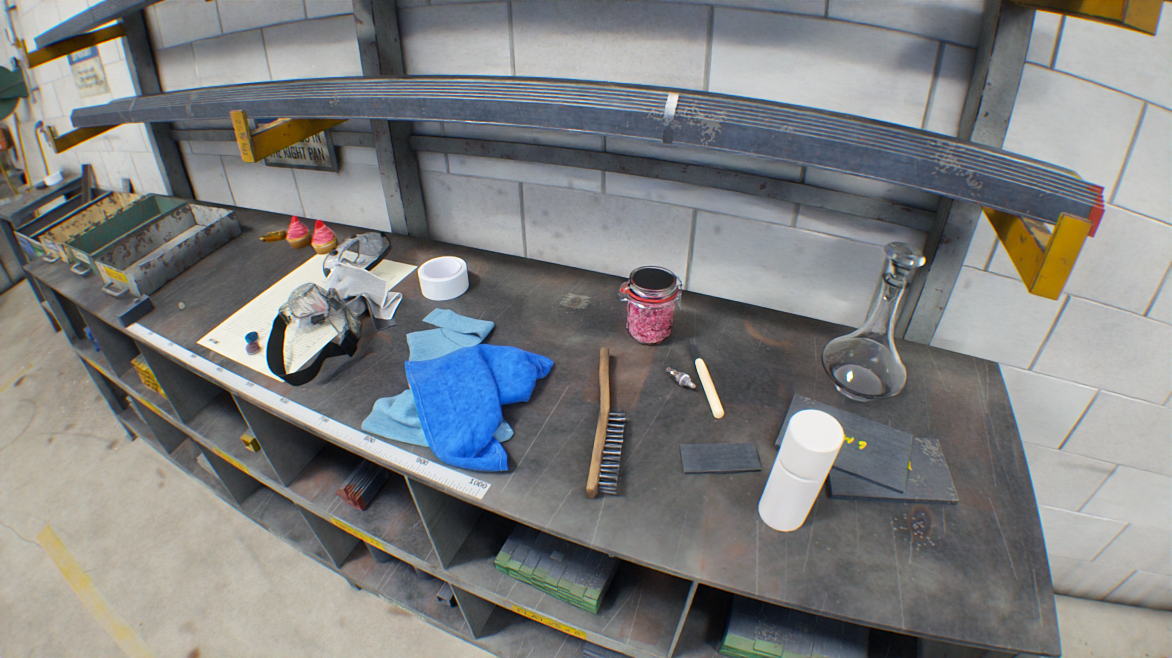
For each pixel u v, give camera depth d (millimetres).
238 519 1593
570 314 1025
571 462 740
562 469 730
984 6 647
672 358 916
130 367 1440
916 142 554
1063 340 874
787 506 605
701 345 943
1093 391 890
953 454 710
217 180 1690
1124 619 1095
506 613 1254
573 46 983
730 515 660
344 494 1071
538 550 945
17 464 1668
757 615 828
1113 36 560
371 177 1386
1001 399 795
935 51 726
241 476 1481
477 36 1043
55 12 1577
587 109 689
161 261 1144
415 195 1309
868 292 1024
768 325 986
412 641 1305
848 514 646
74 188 2141
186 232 1411
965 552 575
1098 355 848
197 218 1434
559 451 756
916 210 868
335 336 980
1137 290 744
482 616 1202
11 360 2267
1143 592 1073
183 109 1023
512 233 1307
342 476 1146
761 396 835
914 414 784
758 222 1044
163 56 1449
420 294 1091
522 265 1176
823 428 565
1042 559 543
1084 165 695
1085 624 1126
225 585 1388
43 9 1605
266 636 1272
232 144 1547
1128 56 562
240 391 853
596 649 1120
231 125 1499
